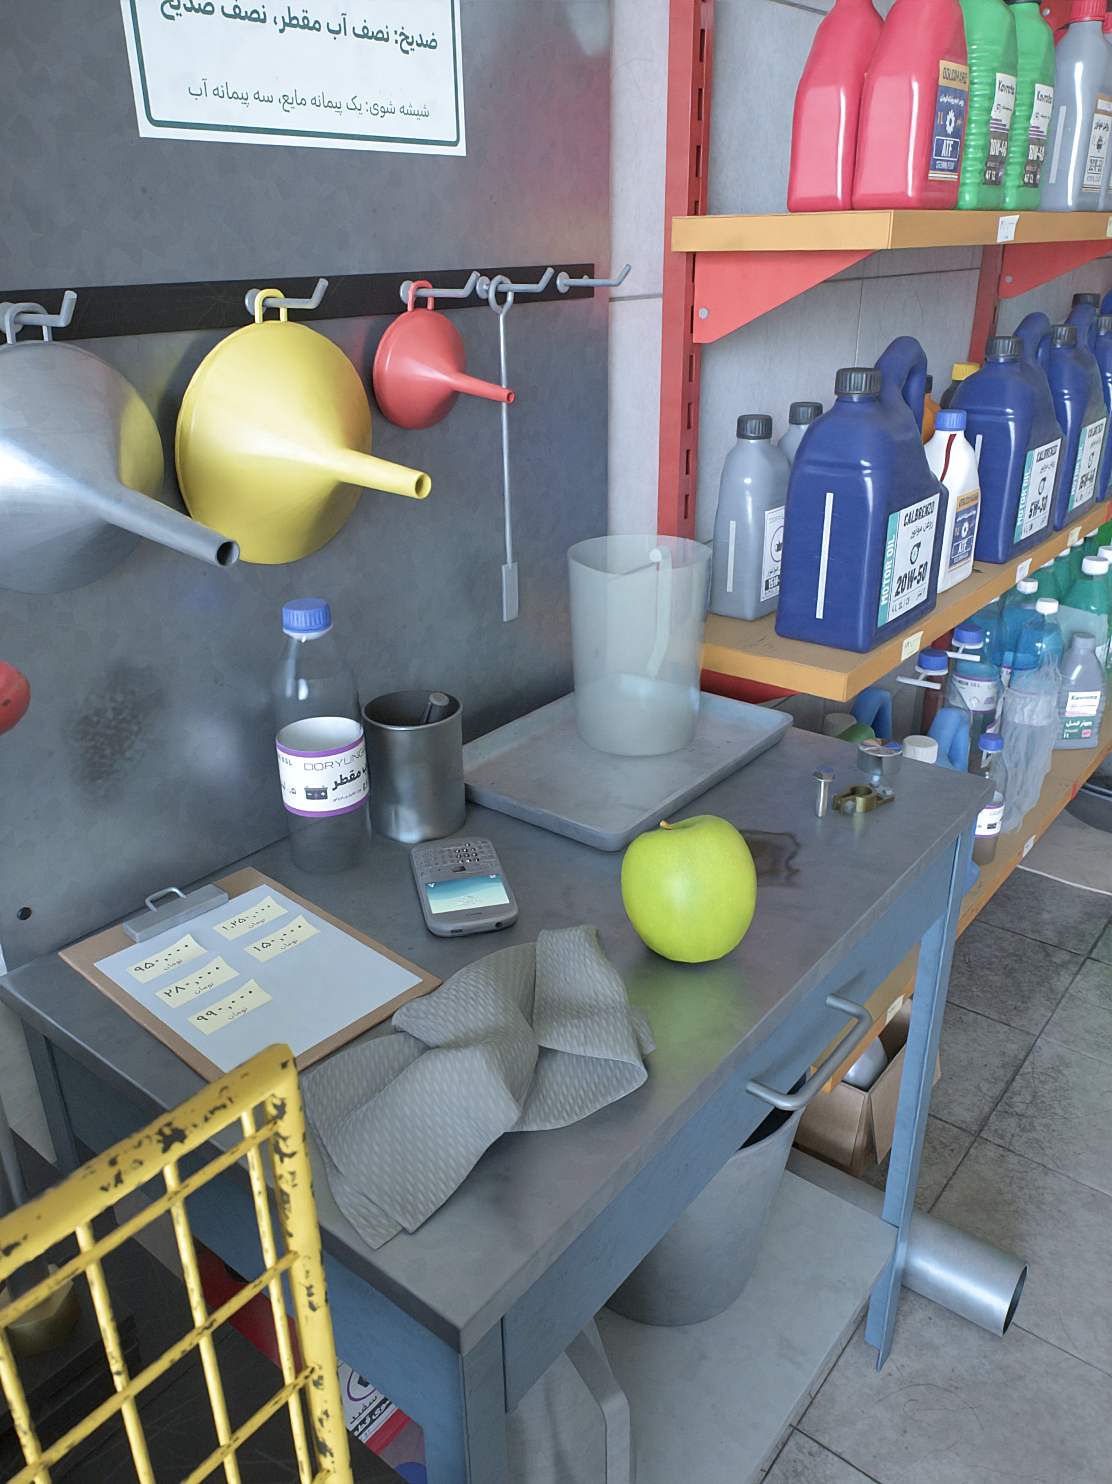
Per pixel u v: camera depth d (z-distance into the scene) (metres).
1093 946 2.079
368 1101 0.625
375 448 0.913
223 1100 0.263
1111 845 2.404
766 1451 1.027
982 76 1.089
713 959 0.762
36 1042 0.781
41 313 0.654
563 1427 0.907
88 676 0.763
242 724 0.876
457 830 0.948
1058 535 1.669
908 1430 1.245
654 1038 0.676
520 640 1.124
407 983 0.748
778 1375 1.092
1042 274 1.819
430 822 0.928
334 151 0.813
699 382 1.231
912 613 1.278
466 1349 0.523
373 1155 0.585
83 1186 0.239
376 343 0.887
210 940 0.798
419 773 0.909
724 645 1.249
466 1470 0.578
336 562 0.911
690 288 1.174
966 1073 1.771
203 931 0.809
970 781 1.016
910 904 0.951
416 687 1.021
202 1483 0.433
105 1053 0.695
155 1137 0.252
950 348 1.842
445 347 0.890
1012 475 1.474
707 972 0.760
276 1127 0.279
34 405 0.639
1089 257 1.769
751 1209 1.074
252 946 0.789
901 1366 1.315
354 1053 0.653
